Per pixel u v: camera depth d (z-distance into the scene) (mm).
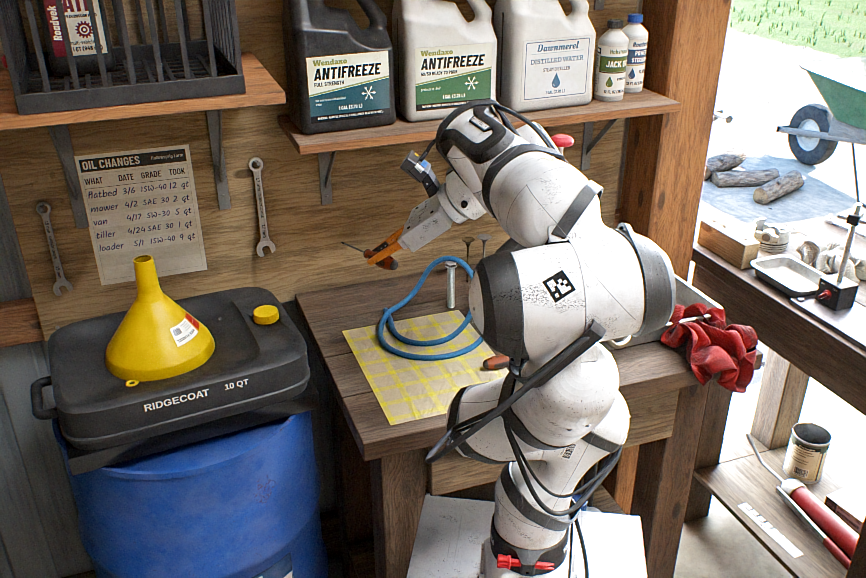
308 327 1715
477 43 1546
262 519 1455
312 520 1618
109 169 1578
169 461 1376
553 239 855
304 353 1437
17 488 1873
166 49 1502
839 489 2197
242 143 1644
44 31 1325
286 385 1428
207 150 1626
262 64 1589
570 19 1627
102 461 1328
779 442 2351
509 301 807
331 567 2228
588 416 859
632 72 1754
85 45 1351
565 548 1201
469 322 1704
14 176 1526
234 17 1217
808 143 5166
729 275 1915
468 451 1094
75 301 1670
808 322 1698
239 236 1729
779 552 1997
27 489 1886
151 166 1603
